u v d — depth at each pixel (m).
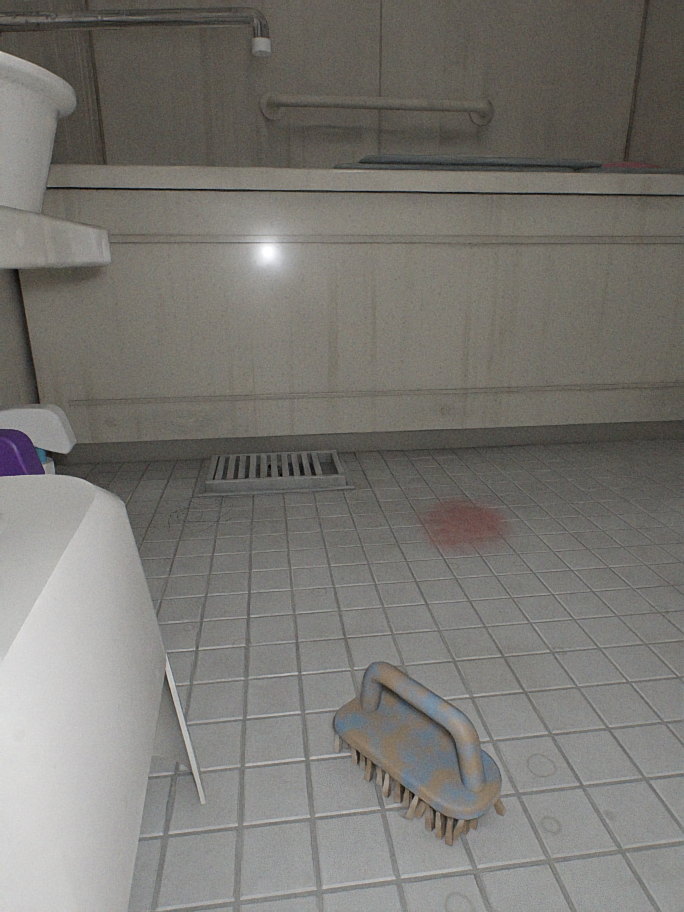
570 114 1.732
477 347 1.134
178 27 0.745
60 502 0.308
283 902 0.354
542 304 1.125
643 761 0.452
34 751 0.175
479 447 1.215
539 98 1.708
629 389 1.203
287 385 1.109
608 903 0.353
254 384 1.100
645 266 1.129
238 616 0.638
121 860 0.229
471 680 0.540
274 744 0.469
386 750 0.422
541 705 0.510
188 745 0.401
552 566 0.741
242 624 0.624
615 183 1.066
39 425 0.569
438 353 1.128
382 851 0.384
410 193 1.033
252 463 1.058
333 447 1.178
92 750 0.217
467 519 0.873
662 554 0.771
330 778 0.438
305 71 1.610
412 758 0.415
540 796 0.423
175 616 0.639
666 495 0.964
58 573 0.238
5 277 0.965
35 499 0.314
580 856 0.382
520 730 0.483
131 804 0.252
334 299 1.072
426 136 1.699
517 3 1.626
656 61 1.639
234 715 0.499
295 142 1.660
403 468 1.093
